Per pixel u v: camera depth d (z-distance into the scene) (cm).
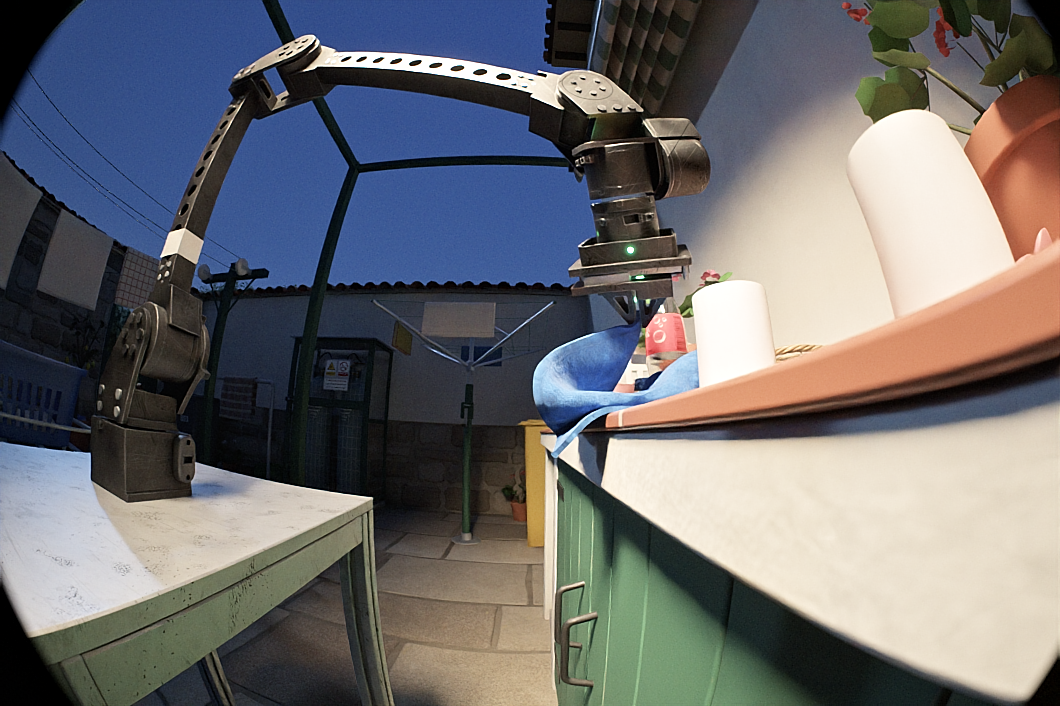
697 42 95.4
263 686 44.8
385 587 136.3
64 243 47.3
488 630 110.0
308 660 65.8
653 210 27.6
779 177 69.5
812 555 5.0
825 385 5.1
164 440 19.5
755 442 7.7
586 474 32.2
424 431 336.6
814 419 5.9
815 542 5.0
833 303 56.3
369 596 35.4
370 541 39.1
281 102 32.1
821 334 60.2
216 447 290.8
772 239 75.9
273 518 24.2
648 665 16.7
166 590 7.4
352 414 293.2
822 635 5.6
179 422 253.7
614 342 32.2
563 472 75.2
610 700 22.6
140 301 112.2
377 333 356.5
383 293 375.2
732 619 10.0
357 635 33.2
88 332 140.6
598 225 29.0
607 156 25.2
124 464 13.8
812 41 43.6
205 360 24.2
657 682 14.8
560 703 56.6
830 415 5.5
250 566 15.2
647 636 18.0
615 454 21.9
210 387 162.0
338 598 114.2
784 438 6.6
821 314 60.1
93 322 157.5
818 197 57.2
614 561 28.4
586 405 25.8
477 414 343.8
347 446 285.2
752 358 14.6
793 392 6.0
